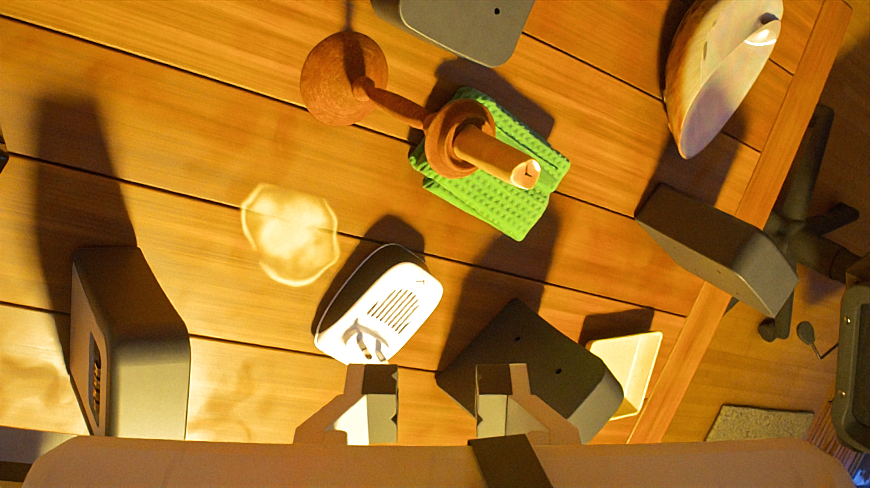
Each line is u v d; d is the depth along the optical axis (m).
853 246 2.324
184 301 0.538
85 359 0.463
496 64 0.541
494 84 0.596
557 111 0.633
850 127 2.104
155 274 0.521
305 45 0.515
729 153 0.750
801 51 0.753
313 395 0.618
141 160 0.490
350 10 0.521
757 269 0.634
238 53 0.496
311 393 0.616
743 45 0.694
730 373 2.219
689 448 0.206
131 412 0.413
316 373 0.612
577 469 0.200
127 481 0.195
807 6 0.735
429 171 0.562
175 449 0.205
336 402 0.237
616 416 0.775
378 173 0.576
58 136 0.460
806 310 2.309
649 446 0.207
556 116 0.634
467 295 0.655
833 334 2.448
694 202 0.682
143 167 0.493
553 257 0.686
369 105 0.543
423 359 0.657
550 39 0.605
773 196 0.809
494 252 0.653
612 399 0.601
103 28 0.450
